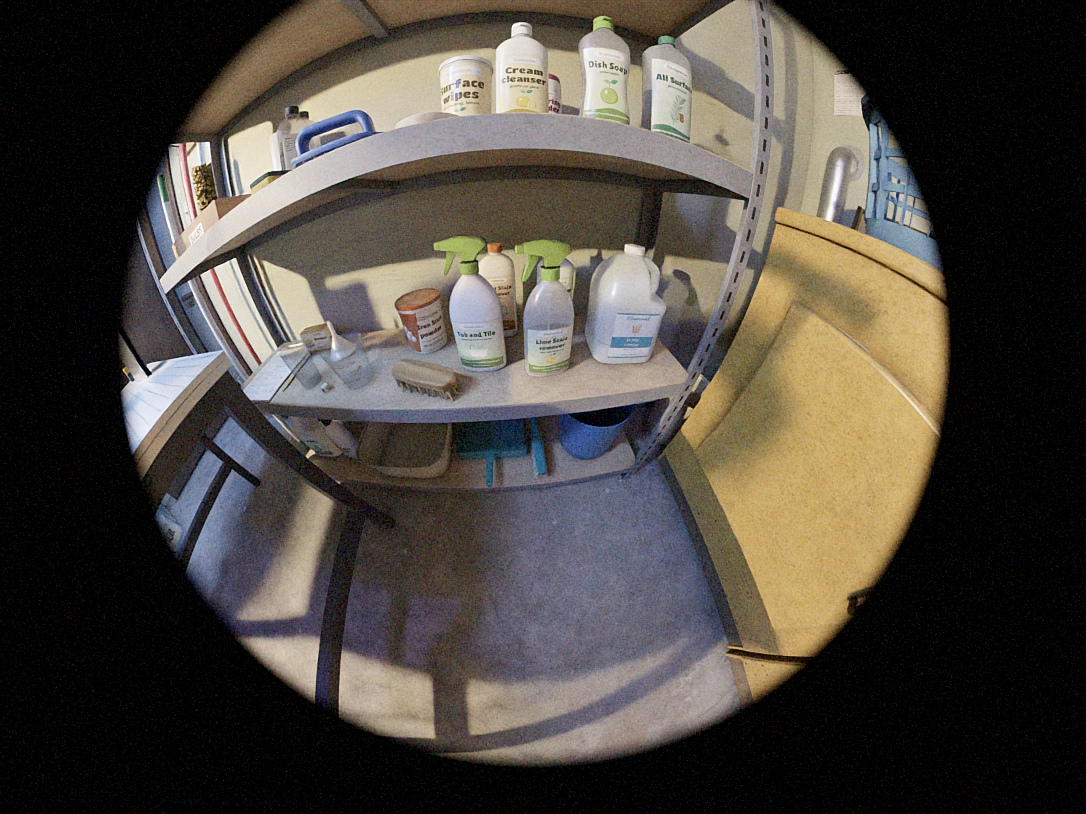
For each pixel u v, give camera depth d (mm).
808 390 209
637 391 424
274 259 426
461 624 339
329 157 142
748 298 734
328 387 403
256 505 420
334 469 607
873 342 105
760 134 147
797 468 206
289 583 259
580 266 611
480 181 452
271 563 277
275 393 373
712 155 181
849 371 137
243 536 286
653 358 506
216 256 257
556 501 684
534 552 540
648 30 192
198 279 310
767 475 267
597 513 639
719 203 505
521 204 498
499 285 497
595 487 719
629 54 261
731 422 386
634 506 643
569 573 481
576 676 216
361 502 449
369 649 203
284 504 487
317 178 151
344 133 303
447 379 390
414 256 535
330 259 485
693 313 750
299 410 363
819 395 187
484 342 430
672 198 503
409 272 558
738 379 401
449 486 633
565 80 316
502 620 362
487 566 498
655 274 431
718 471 405
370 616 292
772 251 278
